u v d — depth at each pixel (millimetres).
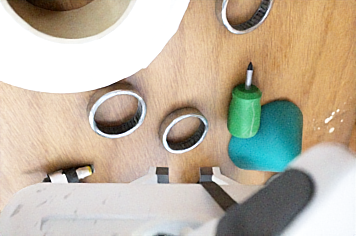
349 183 77
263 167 423
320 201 77
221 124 402
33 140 309
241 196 193
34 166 327
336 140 537
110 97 316
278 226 78
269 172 512
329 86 445
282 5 334
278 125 405
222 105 383
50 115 301
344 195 76
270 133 404
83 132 327
